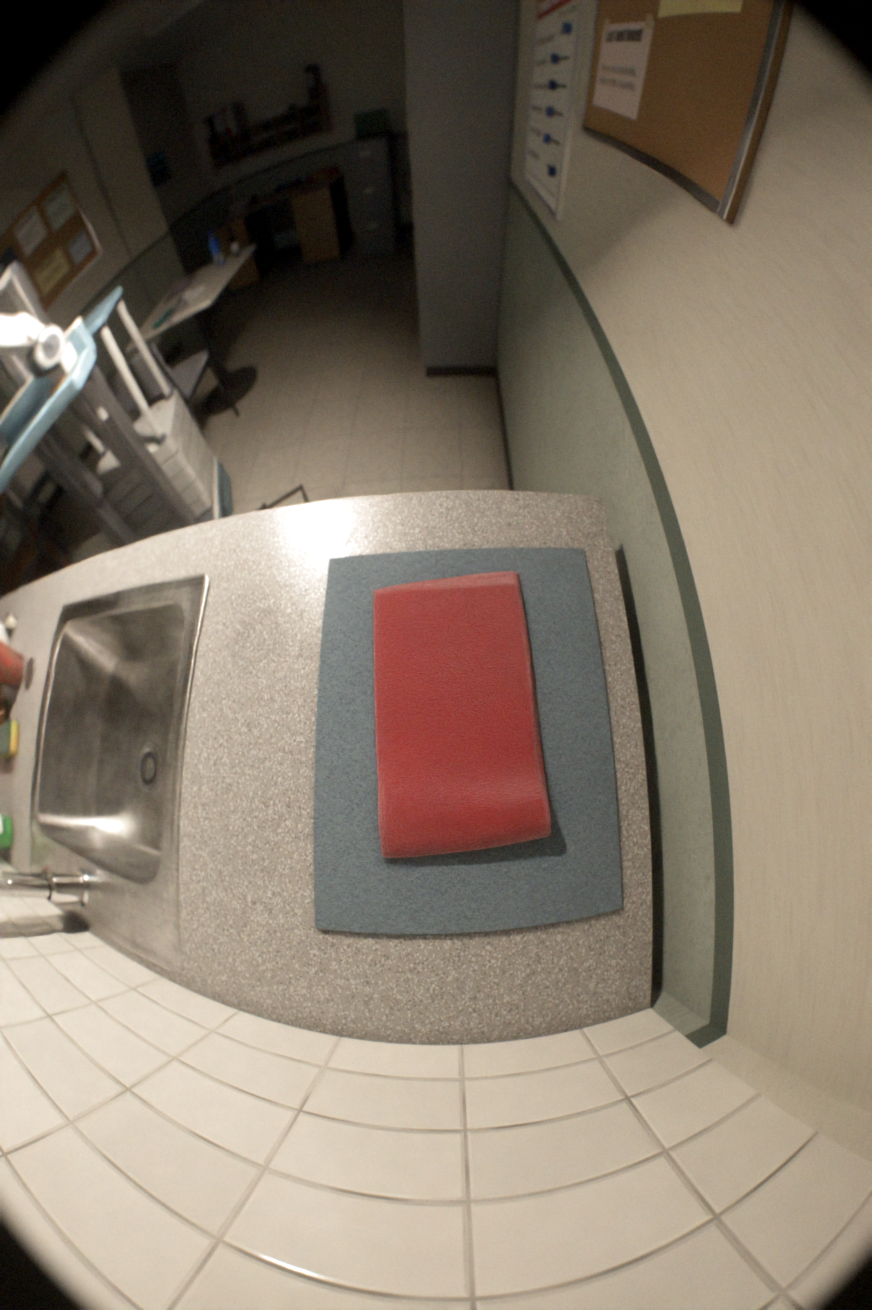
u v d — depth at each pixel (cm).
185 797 40.1
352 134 174.7
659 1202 8.5
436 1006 34.1
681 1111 15.3
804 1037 12.6
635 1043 26.8
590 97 26.2
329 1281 5.4
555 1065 26.8
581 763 41.1
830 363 12.3
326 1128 18.1
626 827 39.4
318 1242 7.8
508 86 58.3
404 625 45.1
